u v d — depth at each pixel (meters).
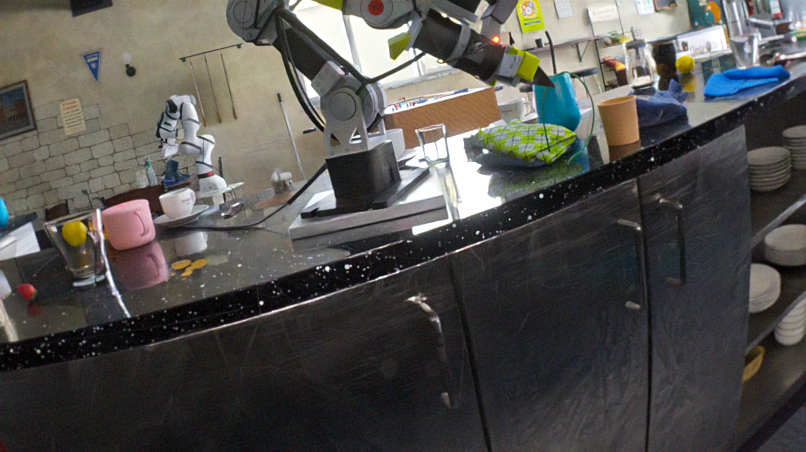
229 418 0.510
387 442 0.561
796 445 0.812
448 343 0.579
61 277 0.685
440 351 0.535
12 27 3.871
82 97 4.083
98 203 4.125
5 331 0.459
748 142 1.272
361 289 0.549
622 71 3.324
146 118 4.245
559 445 0.635
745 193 0.736
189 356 0.499
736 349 0.757
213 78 4.400
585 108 1.140
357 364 0.549
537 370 0.616
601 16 5.459
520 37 5.213
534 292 0.610
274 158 4.555
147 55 4.238
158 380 0.489
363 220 0.630
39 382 0.449
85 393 0.465
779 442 0.844
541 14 5.272
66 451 0.453
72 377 0.461
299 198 0.921
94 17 4.095
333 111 0.681
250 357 0.517
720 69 1.173
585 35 5.451
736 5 4.888
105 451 0.467
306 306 0.533
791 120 1.094
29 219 1.962
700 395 0.731
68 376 0.460
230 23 0.729
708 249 0.708
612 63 5.317
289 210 0.834
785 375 0.926
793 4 5.247
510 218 0.575
